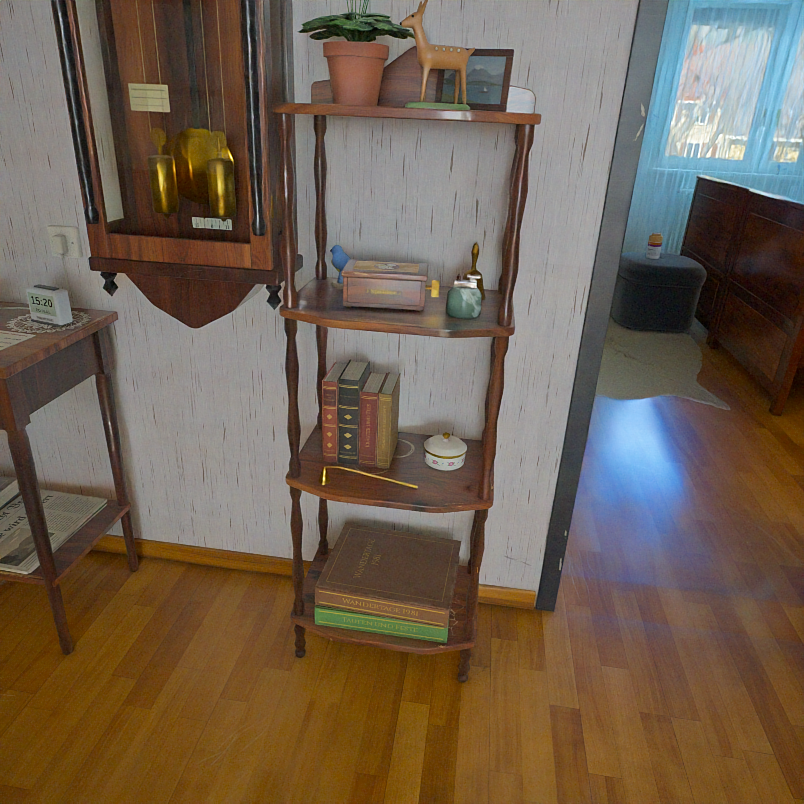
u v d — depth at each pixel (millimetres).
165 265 1264
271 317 1468
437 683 1450
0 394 1194
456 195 1297
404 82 1188
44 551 1355
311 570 1593
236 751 1277
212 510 1724
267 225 1194
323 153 1248
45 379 1304
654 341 3793
